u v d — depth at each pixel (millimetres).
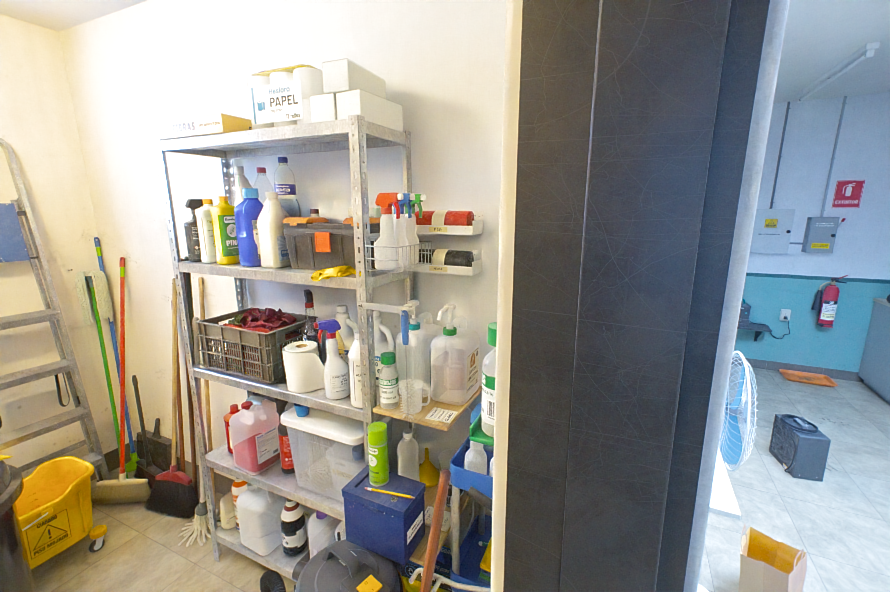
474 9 1313
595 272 387
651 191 355
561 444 449
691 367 378
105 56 2166
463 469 1244
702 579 1917
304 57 1629
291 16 1618
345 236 1409
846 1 1996
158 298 2389
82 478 1996
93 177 2434
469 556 1488
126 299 2539
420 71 1431
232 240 1639
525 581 504
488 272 1464
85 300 2455
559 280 415
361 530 1315
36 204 2274
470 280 1501
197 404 1838
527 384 453
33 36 2211
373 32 1480
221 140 1459
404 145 1486
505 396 479
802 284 4099
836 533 2191
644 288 372
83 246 2478
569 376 430
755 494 2479
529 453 468
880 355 3717
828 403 3619
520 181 413
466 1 1319
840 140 3784
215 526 2016
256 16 1693
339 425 1563
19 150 2197
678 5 323
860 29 2314
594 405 412
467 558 1480
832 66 2916
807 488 2534
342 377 1491
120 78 2148
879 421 3321
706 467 399
